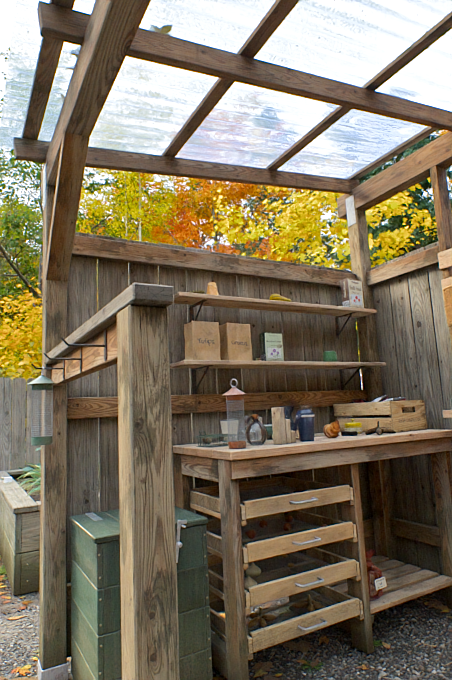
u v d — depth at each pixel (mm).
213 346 2203
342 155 2729
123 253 2192
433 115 2261
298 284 2741
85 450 2007
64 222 1842
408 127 2529
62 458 1874
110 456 2056
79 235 2139
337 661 1854
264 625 1781
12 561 2799
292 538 1785
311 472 2579
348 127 2432
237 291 2529
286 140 2439
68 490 1949
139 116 2034
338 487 1933
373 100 2050
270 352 2394
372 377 2801
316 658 1864
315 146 2554
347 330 2879
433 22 1741
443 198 2450
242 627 1629
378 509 2650
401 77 2071
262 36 1639
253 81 1737
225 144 2406
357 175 2976
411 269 2613
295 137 2446
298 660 1861
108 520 1746
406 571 2354
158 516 910
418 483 2576
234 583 1645
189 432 2257
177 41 1577
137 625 860
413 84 2129
